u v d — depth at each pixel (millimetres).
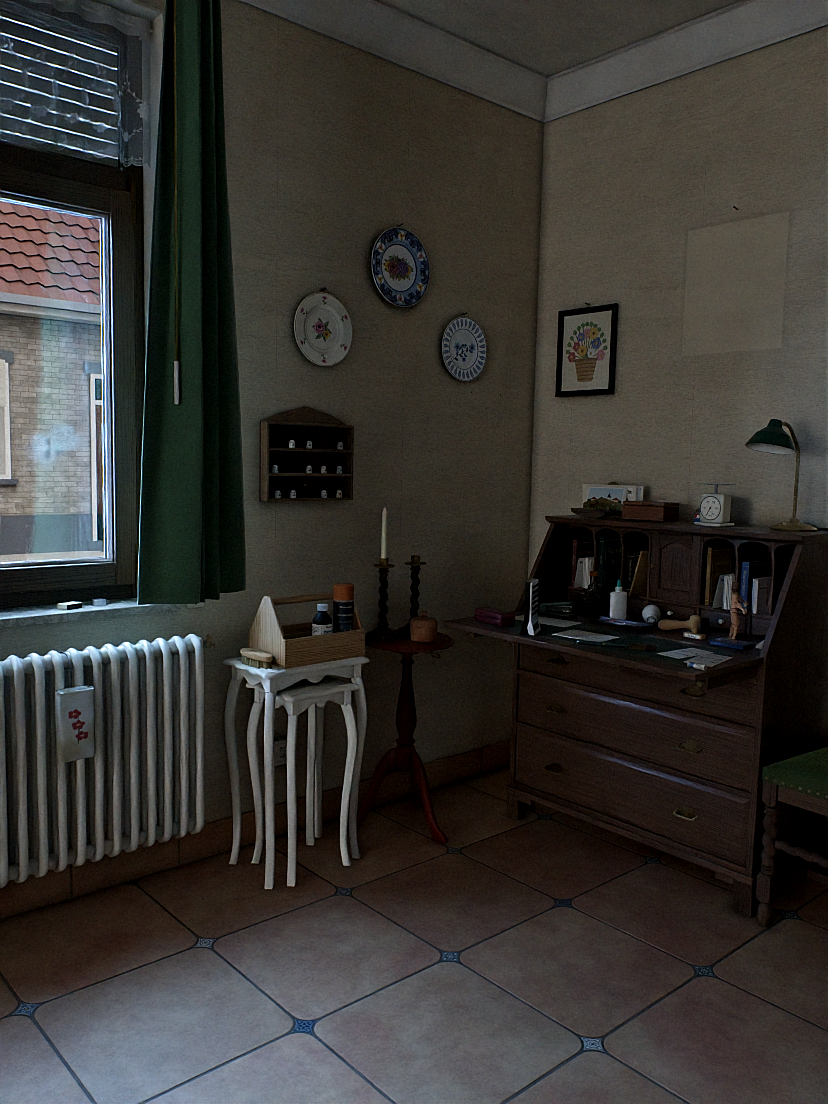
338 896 2604
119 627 2579
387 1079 1838
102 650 2439
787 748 2596
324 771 3118
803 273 2804
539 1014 2066
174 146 2292
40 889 2490
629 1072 1876
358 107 2954
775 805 2434
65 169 2490
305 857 2855
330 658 2721
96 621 2532
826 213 2742
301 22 2775
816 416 2797
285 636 2746
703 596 2898
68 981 2156
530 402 3637
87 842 2505
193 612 2729
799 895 2672
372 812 3232
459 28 3017
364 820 3159
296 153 2817
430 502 3328
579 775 2969
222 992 2125
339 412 3018
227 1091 1793
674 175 3122
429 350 3255
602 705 2883
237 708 2863
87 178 2531
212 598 2483
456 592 3460
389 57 3006
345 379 3022
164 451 2368
